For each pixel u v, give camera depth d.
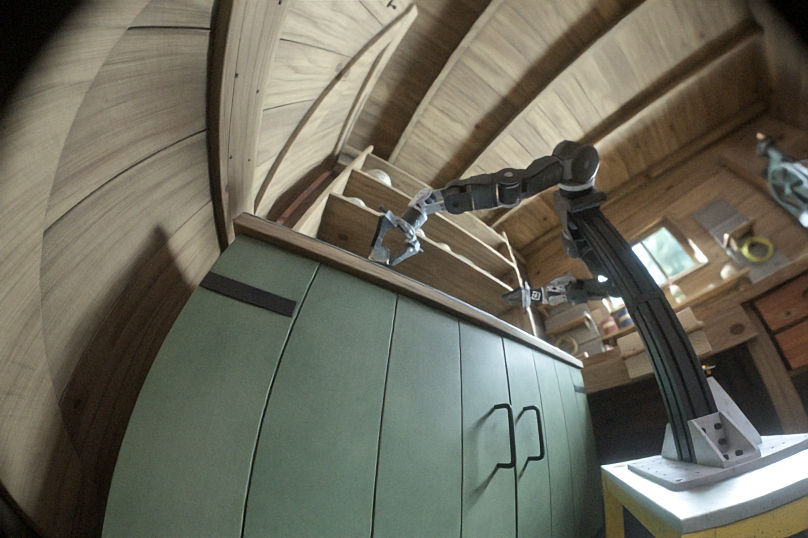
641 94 0.591
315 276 0.277
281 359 0.207
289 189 0.599
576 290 0.574
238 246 0.221
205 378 0.150
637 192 1.128
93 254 0.079
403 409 0.267
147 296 0.181
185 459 0.108
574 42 0.496
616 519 0.244
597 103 0.760
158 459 0.092
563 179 0.406
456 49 0.642
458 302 0.418
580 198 0.422
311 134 0.462
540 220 1.766
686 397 0.192
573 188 0.423
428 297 0.374
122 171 0.077
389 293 0.342
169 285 0.227
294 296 0.246
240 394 0.166
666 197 0.918
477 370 0.380
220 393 0.154
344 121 0.689
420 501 0.217
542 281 1.862
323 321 0.257
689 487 0.109
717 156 0.541
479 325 0.451
